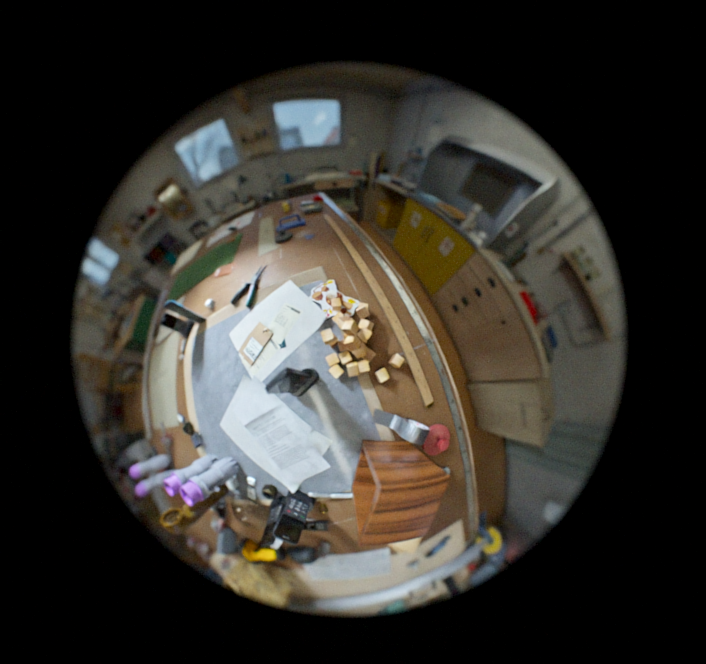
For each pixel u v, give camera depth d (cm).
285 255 41.6
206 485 8.5
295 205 60.7
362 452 22.5
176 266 44.8
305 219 51.8
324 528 14.2
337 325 32.9
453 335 126.9
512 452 60.8
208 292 36.5
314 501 17.6
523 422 42.5
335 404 27.2
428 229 95.7
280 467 21.1
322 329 32.4
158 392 21.2
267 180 103.0
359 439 24.8
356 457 23.3
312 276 37.9
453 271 93.9
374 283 36.8
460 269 85.7
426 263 122.3
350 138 70.2
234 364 28.5
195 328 31.3
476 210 45.4
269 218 54.4
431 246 104.2
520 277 56.4
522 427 42.3
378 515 8.3
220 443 20.9
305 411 26.3
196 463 12.5
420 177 67.0
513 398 55.2
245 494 16.3
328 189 156.1
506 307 56.7
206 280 38.8
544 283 36.8
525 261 46.9
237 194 99.3
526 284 49.9
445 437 22.9
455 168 46.6
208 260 43.5
